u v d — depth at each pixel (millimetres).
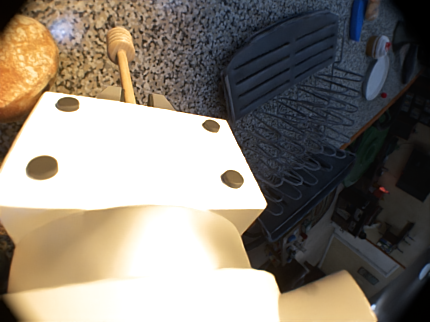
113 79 253
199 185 54
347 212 4944
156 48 262
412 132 2875
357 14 414
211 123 74
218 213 54
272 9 321
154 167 53
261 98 368
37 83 156
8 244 271
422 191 3310
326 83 505
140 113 67
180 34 269
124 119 62
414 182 3384
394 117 1235
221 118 379
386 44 498
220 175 59
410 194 3567
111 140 54
